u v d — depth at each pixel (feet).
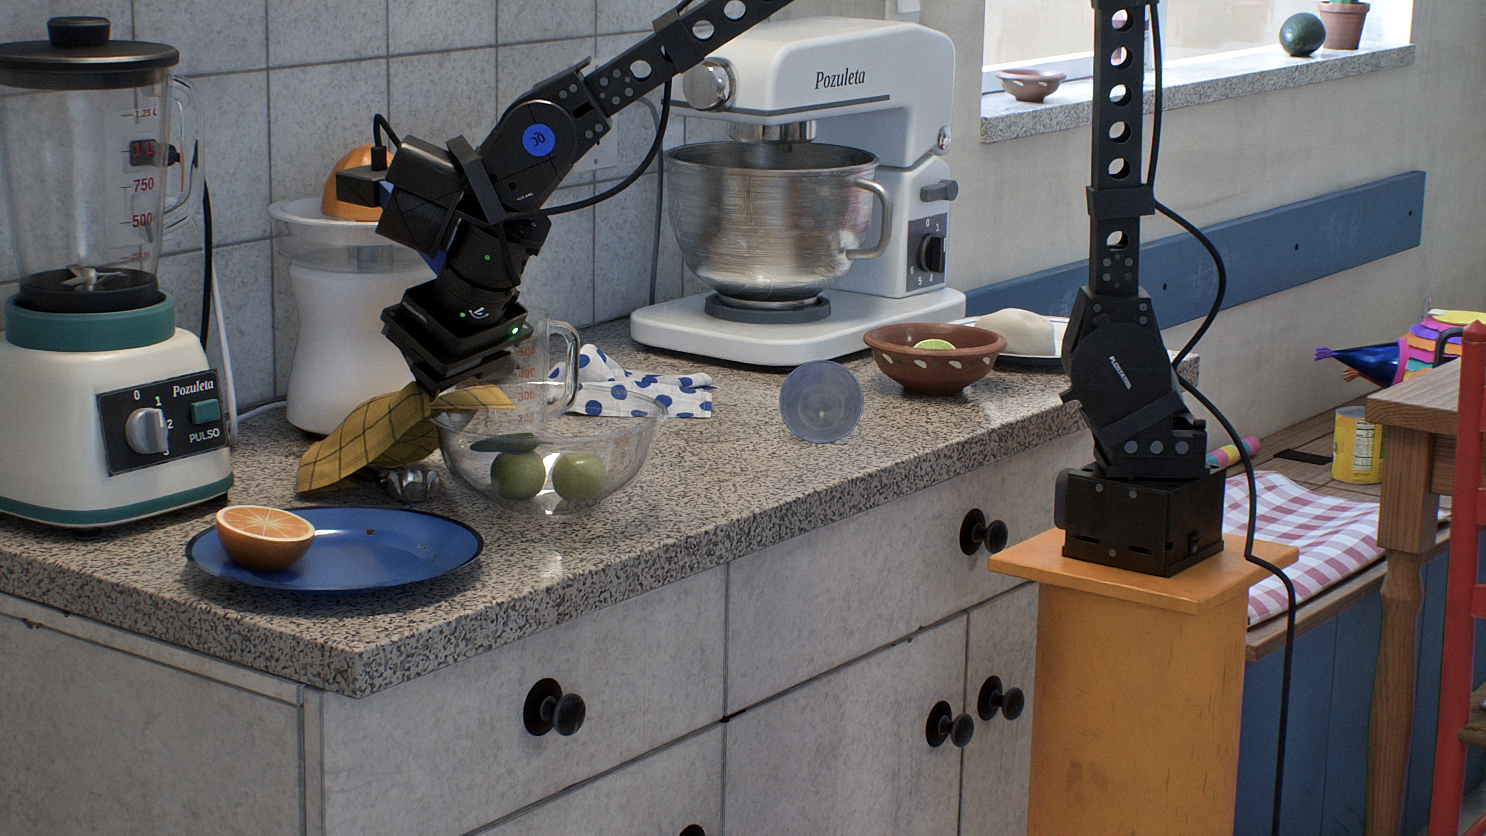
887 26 8.543
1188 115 12.216
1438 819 9.543
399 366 7.138
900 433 7.450
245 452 7.099
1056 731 6.473
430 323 6.304
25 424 6.264
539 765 6.259
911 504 7.463
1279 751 6.377
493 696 6.078
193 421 6.404
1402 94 14.254
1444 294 15.234
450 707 5.959
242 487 6.751
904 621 7.535
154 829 6.028
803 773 7.223
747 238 8.190
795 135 8.301
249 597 5.851
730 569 6.780
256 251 7.537
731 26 6.132
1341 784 11.323
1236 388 13.120
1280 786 6.396
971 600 7.833
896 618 7.496
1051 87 11.174
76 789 6.179
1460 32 14.794
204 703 5.838
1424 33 14.370
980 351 7.789
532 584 5.986
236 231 7.462
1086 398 6.272
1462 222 15.286
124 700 6.009
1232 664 6.409
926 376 7.813
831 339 8.235
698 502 6.695
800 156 8.764
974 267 10.852
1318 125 13.422
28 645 6.191
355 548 6.193
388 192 6.432
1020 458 7.939
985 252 10.906
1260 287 12.974
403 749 5.850
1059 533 6.653
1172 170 12.172
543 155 6.109
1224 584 6.252
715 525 6.505
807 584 7.088
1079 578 6.300
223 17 7.296
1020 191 11.061
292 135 7.580
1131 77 6.176
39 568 6.112
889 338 8.083
